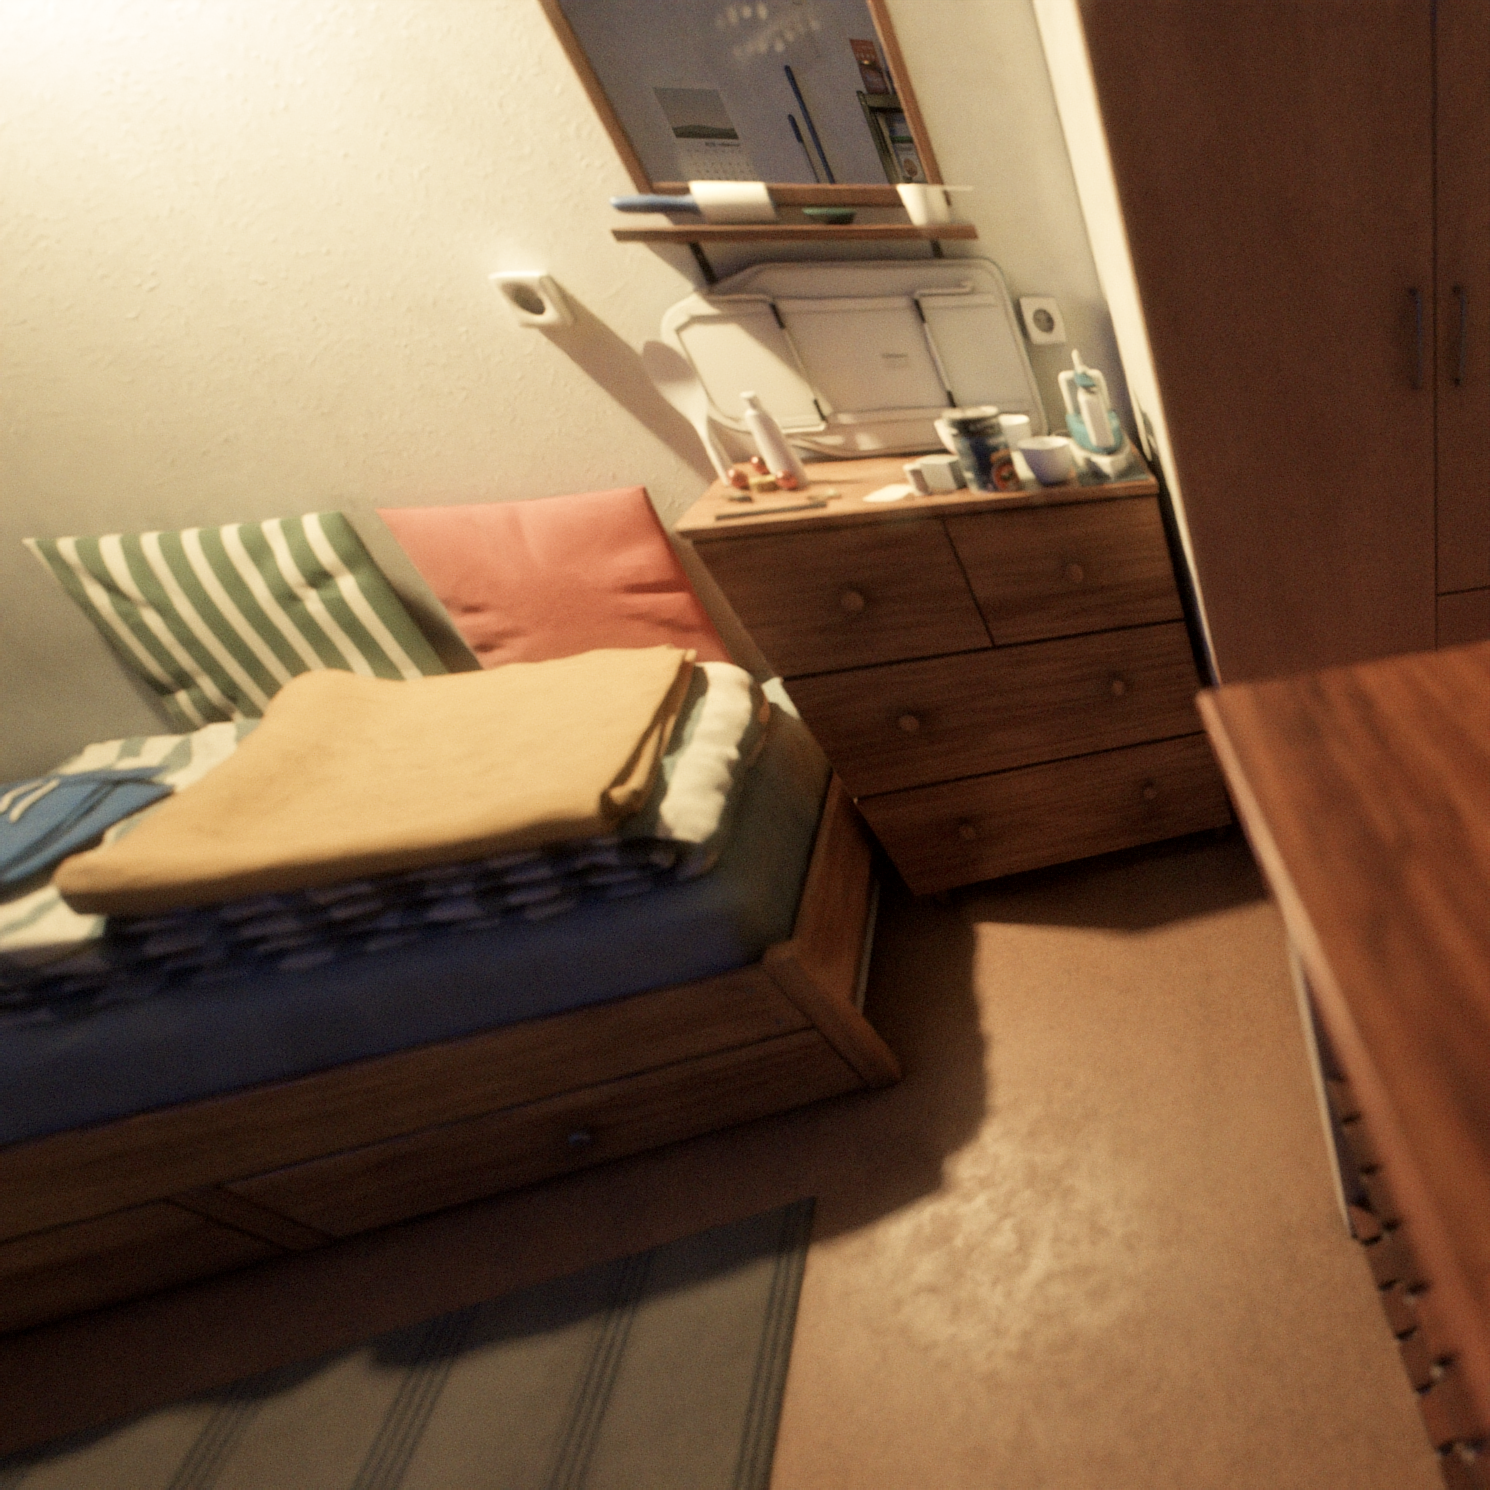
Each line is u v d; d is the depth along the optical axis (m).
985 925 1.806
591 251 1.292
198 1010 1.005
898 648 1.446
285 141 1.124
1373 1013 0.407
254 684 1.352
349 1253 1.241
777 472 1.348
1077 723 1.665
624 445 1.448
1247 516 1.425
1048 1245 1.254
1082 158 1.289
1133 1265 1.231
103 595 1.270
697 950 1.200
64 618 1.321
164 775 1.195
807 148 1.305
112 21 1.023
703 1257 1.232
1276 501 1.428
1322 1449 1.051
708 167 1.277
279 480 1.317
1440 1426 0.963
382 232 1.203
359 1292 1.197
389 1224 1.276
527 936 1.105
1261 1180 1.339
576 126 1.211
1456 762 0.590
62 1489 1.008
